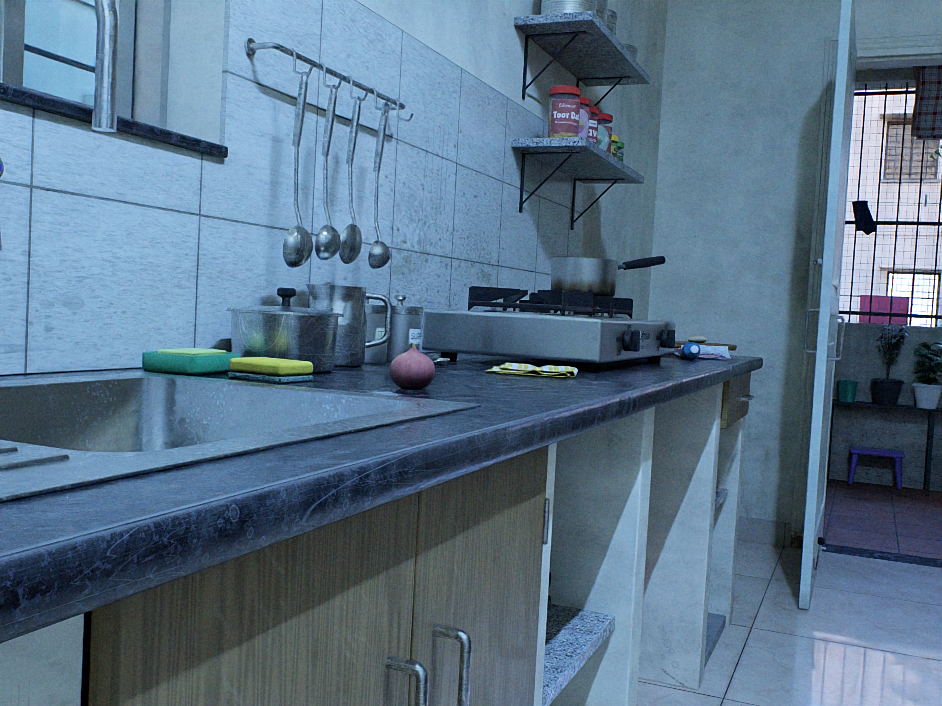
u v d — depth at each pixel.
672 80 4.178
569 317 1.717
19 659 0.423
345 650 0.665
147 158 1.271
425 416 0.892
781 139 4.005
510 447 0.881
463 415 0.930
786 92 3.994
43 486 0.485
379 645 0.713
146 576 0.439
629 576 1.619
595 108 2.697
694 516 2.407
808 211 3.970
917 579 3.607
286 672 0.597
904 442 5.715
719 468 2.929
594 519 1.641
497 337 1.769
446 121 2.130
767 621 3.002
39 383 0.989
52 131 1.123
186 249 1.355
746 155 4.062
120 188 1.229
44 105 1.097
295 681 0.607
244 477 0.554
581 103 2.586
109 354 1.231
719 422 2.436
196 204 1.368
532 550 1.038
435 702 0.819
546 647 1.454
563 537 1.664
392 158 1.907
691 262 4.163
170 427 1.128
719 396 2.404
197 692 0.516
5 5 1.212
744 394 2.764
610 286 2.198
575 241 3.105
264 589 0.568
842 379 5.843
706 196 4.132
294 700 0.608
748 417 4.082
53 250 1.136
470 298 1.864
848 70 3.240
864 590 3.417
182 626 0.501
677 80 4.170
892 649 2.802
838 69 3.054
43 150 1.112
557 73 2.852
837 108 3.058
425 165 2.047
